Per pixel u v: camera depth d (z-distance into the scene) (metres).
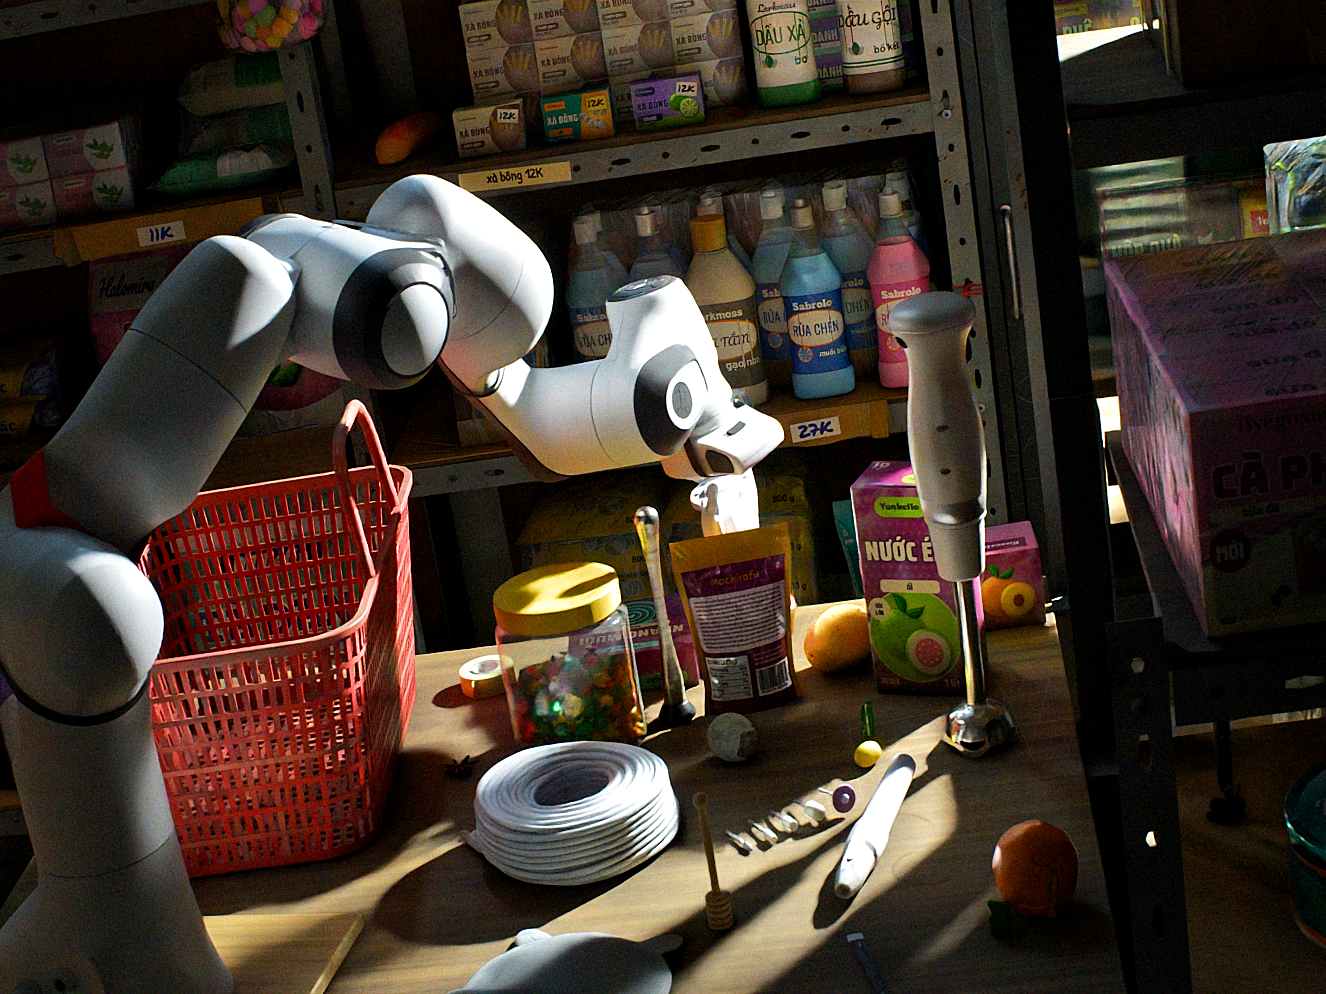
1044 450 2.351
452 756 2.244
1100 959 1.739
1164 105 1.913
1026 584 2.288
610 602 2.146
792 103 3.135
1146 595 3.296
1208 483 1.540
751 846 1.978
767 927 1.862
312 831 2.069
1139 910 1.615
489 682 2.351
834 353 3.235
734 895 1.917
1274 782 1.949
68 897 1.786
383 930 1.956
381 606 2.159
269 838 2.137
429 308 1.832
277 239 1.880
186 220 3.199
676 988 1.801
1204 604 1.567
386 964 1.904
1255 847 1.859
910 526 2.141
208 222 3.198
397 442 3.410
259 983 1.879
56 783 1.749
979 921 1.817
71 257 3.228
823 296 3.209
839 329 3.229
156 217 3.201
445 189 1.928
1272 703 1.562
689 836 2.022
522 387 2.182
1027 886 1.778
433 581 3.749
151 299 1.793
